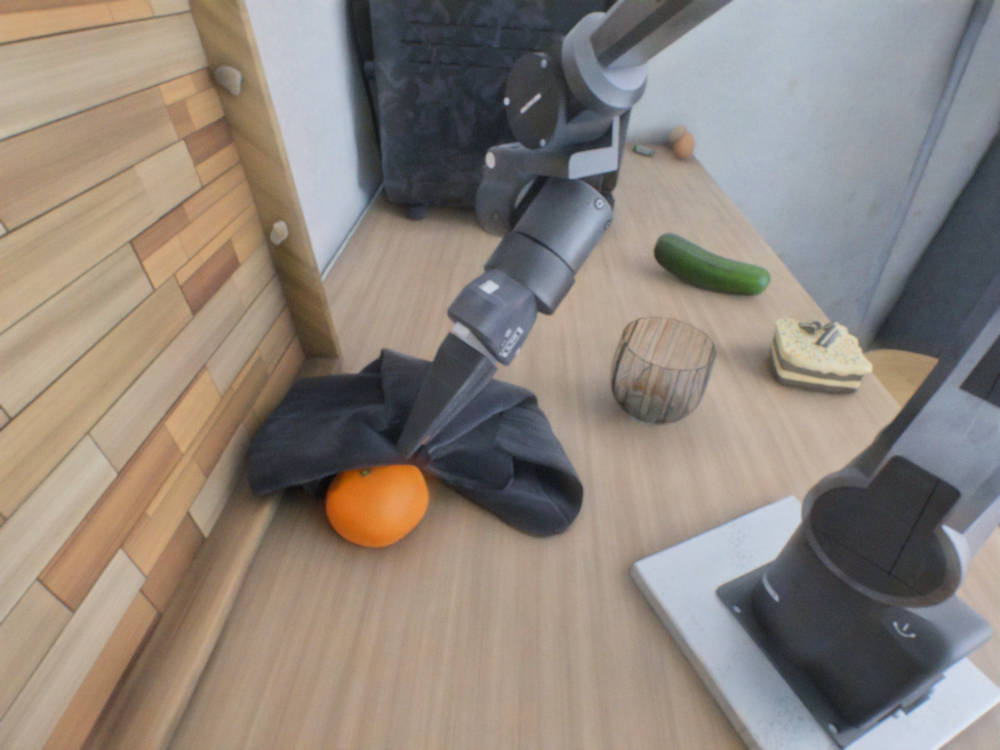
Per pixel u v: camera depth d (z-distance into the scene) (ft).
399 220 2.653
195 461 1.123
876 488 0.724
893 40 3.512
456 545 1.225
